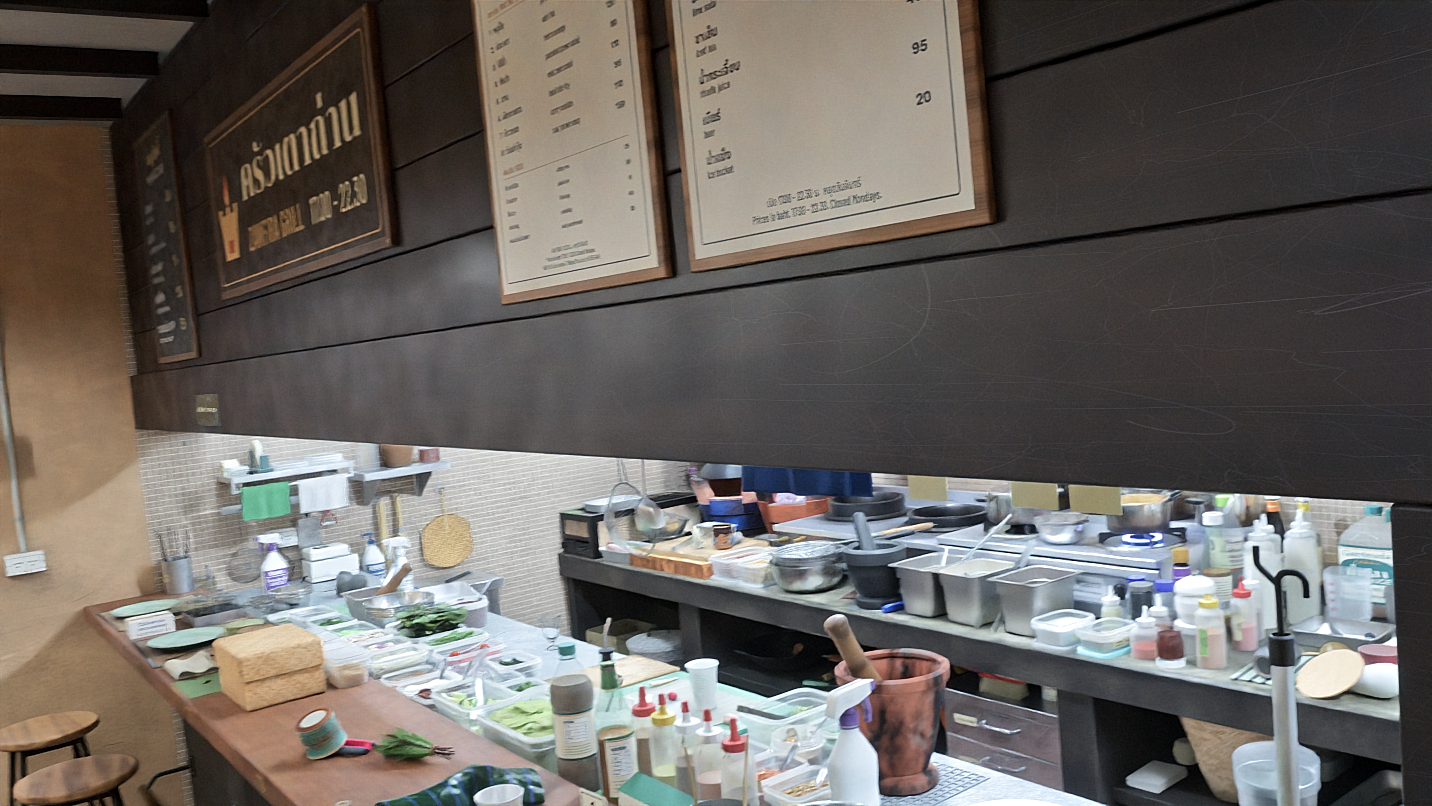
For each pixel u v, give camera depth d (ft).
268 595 12.961
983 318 3.267
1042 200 3.177
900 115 3.507
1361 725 8.020
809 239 3.902
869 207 3.657
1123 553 10.750
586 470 17.711
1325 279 2.489
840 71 3.691
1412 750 2.446
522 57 5.335
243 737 8.066
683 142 4.411
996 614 11.318
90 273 13.636
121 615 12.367
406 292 6.854
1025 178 3.214
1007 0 3.192
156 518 14.060
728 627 15.033
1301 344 2.548
